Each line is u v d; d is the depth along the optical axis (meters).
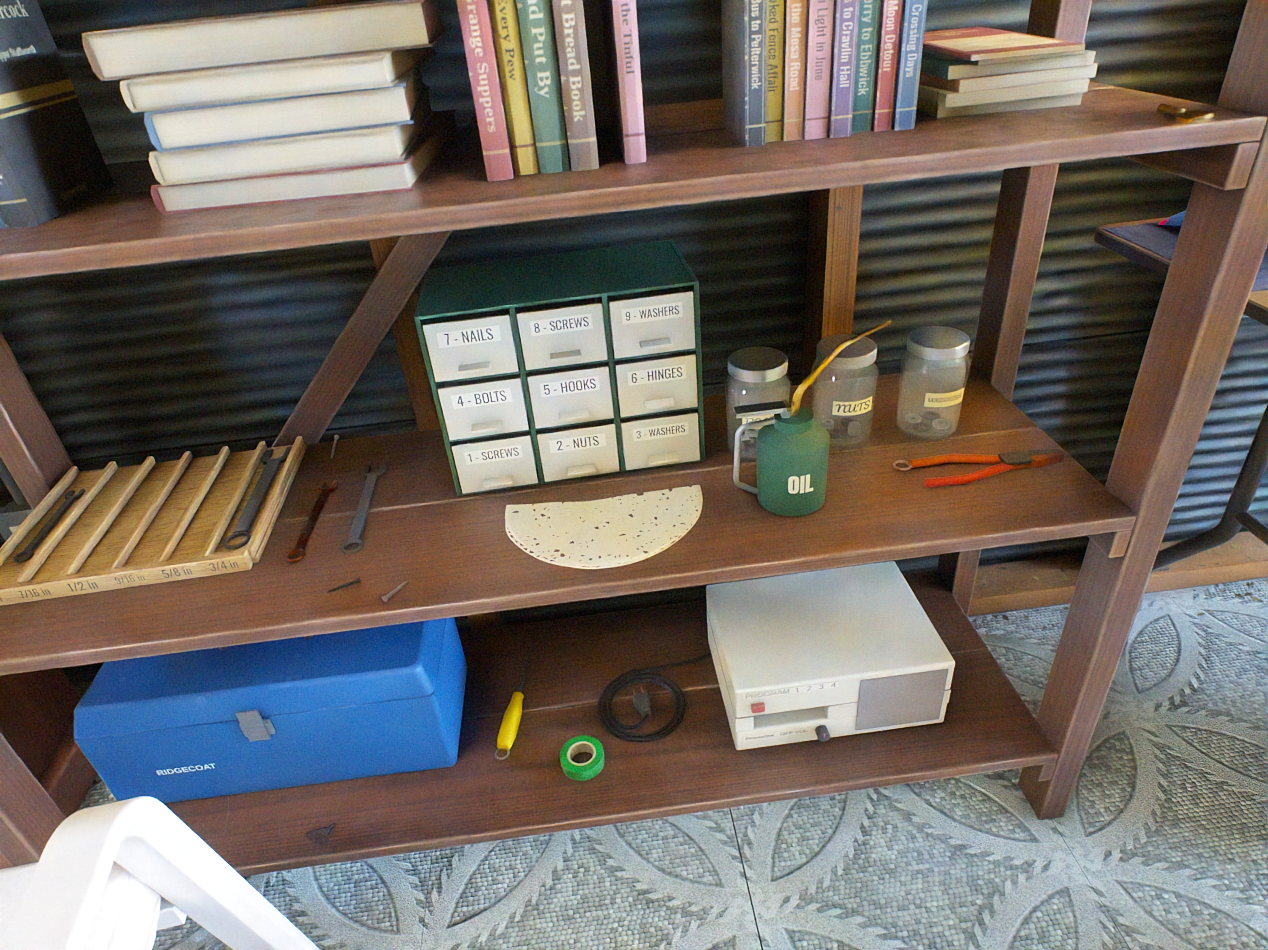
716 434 1.081
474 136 0.878
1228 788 1.177
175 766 1.090
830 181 0.636
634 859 1.161
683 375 0.952
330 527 0.970
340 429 1.271
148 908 0.754
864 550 0.850
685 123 0.837
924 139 0.676
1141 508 0.855
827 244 1.094
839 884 1.105
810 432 0.873
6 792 0.948
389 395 1.254
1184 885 1.065
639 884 1.129
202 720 1.049
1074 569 1.532
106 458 1.260
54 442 1.107
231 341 1.178
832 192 1.056
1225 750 1.230
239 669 1.074
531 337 0.902
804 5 0.662
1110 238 1.051
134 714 1.041
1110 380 1.370
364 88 0.635
